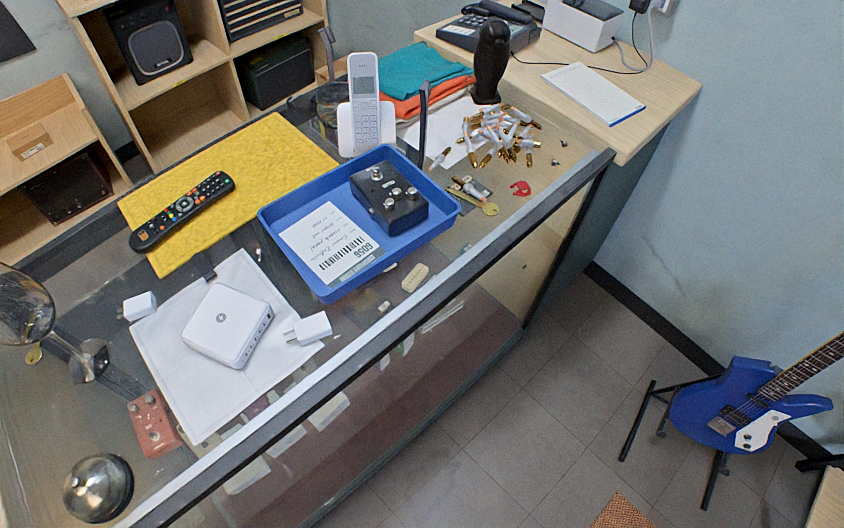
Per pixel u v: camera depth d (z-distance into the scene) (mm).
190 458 1183
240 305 564
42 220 1813
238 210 695
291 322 584
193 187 725
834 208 883
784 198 966
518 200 1140
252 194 715
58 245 670
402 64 907
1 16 1369
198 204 677
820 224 926
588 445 1376
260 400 971
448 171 1306
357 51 2071
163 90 1679
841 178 841
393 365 1373
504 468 1339
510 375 1524
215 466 481
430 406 1299
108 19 1443
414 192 647
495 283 1472
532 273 1278
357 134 728
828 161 844
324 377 558
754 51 841
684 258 1333
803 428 1269
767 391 1017
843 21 705
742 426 1116
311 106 826
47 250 660
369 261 640
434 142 797
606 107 871
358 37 1994
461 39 976
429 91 649
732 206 1098
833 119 796
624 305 1684
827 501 1124
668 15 905
